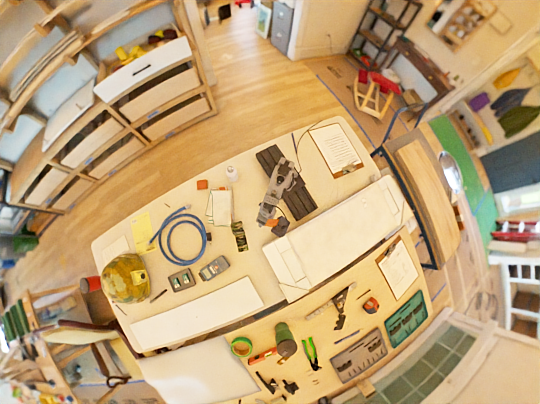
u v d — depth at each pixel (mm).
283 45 1785
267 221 626
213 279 740
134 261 623
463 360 650
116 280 533
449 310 1262
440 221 773
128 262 597
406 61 1404
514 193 1205
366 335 672
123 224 770
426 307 673
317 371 648
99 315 1342
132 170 1614
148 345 653
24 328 498
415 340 1293
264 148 839
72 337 542
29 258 1384
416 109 1563
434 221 772
